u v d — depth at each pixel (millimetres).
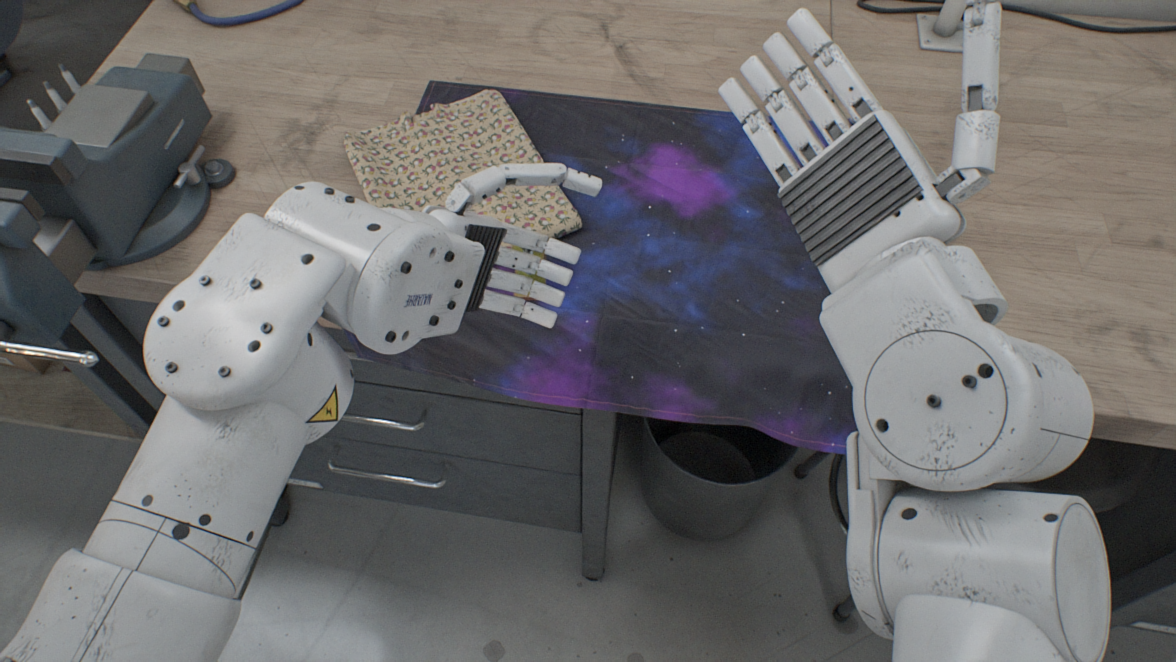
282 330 401
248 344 399
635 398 714
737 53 1004
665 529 1565
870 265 424
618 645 1441
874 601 387
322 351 443
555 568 1522
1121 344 747
